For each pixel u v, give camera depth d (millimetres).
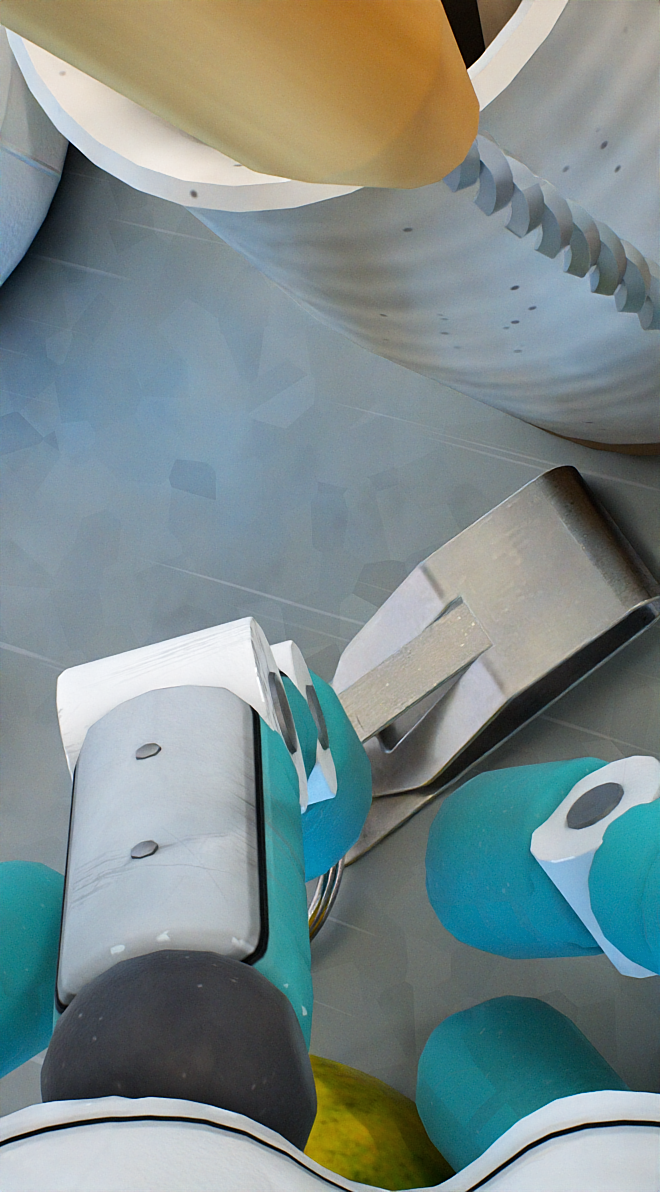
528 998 296
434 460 355
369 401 361
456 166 154
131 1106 172
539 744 342
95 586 376
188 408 374
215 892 191
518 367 285
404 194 245
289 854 205
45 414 384
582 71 242
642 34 246
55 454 383
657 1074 328
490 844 275
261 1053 178
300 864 208
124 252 383
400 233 252
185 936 187
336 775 268
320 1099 304
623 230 263
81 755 219
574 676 340
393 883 348
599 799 267
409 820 349
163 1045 176
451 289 265
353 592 358
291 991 189
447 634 337
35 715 377
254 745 215
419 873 347
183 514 371
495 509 338
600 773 273
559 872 264
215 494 370
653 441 326
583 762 277
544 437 348
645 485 341
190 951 184
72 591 378
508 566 335
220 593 367
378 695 338
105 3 118
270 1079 178
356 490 360
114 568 375
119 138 249
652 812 257
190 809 201
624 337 282
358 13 132
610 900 256
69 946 191
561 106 243
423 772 341
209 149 249
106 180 386
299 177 142
